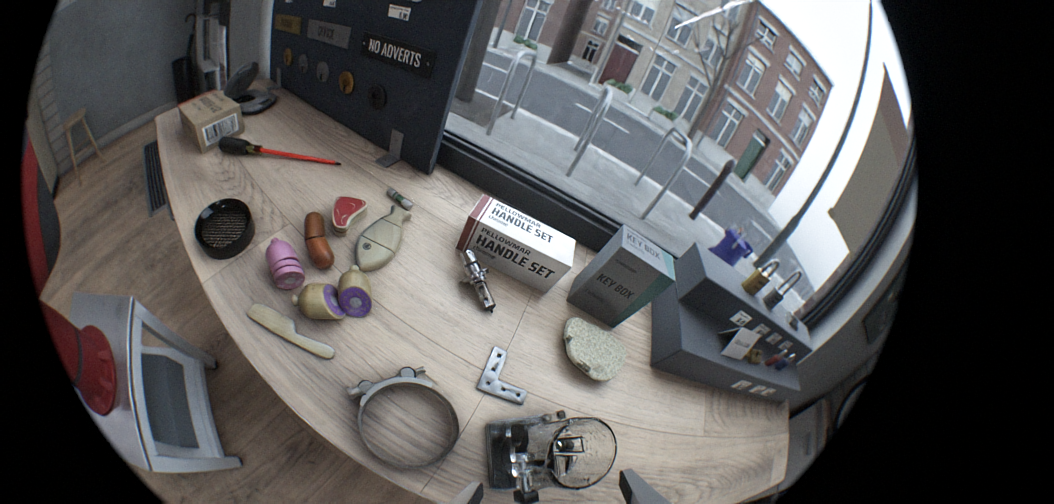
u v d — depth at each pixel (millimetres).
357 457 130
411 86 443
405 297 303
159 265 511
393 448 150
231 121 399
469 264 337
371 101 493
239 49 688
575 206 470
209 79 1162
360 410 162
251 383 443
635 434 180
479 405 212
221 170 343
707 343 245
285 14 523
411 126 481
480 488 86
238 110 407
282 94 628
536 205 494
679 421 184
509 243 347
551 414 212
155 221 619
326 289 245
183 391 211
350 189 425
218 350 459
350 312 257
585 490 119
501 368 253
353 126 561
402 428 172
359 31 440
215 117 354
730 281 281
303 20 499
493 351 269
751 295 261
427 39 389
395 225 376
